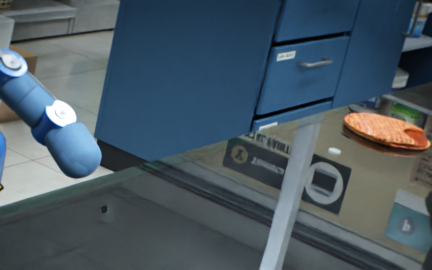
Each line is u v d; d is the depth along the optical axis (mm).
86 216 686
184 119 3420
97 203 709
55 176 3498
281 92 3354
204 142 3400
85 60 4814
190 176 790
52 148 502
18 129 3826
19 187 3356
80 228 668
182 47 3356
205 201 752
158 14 3374
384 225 784
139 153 3551
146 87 3469
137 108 3510
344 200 814
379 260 722
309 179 840
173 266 647
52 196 692
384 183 871
